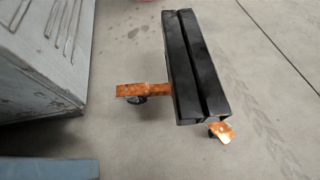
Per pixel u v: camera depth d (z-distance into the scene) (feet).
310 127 1.376
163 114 1.484
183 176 1.198
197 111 0.672
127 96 1.273
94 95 1.622
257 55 1.859
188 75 0.778
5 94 0.841
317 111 1.454
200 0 2.565
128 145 1.337
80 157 1.296
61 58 0.953
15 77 0.731
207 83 0.749
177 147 1.316
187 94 0.719
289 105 1.495
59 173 0.549
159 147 1.321
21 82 0.773
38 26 0.795
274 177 1.180
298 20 2.193
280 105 1.497
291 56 1.833
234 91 1.597
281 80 1.654
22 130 1.440
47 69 0.802
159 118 1.463
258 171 1.203
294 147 1.290
